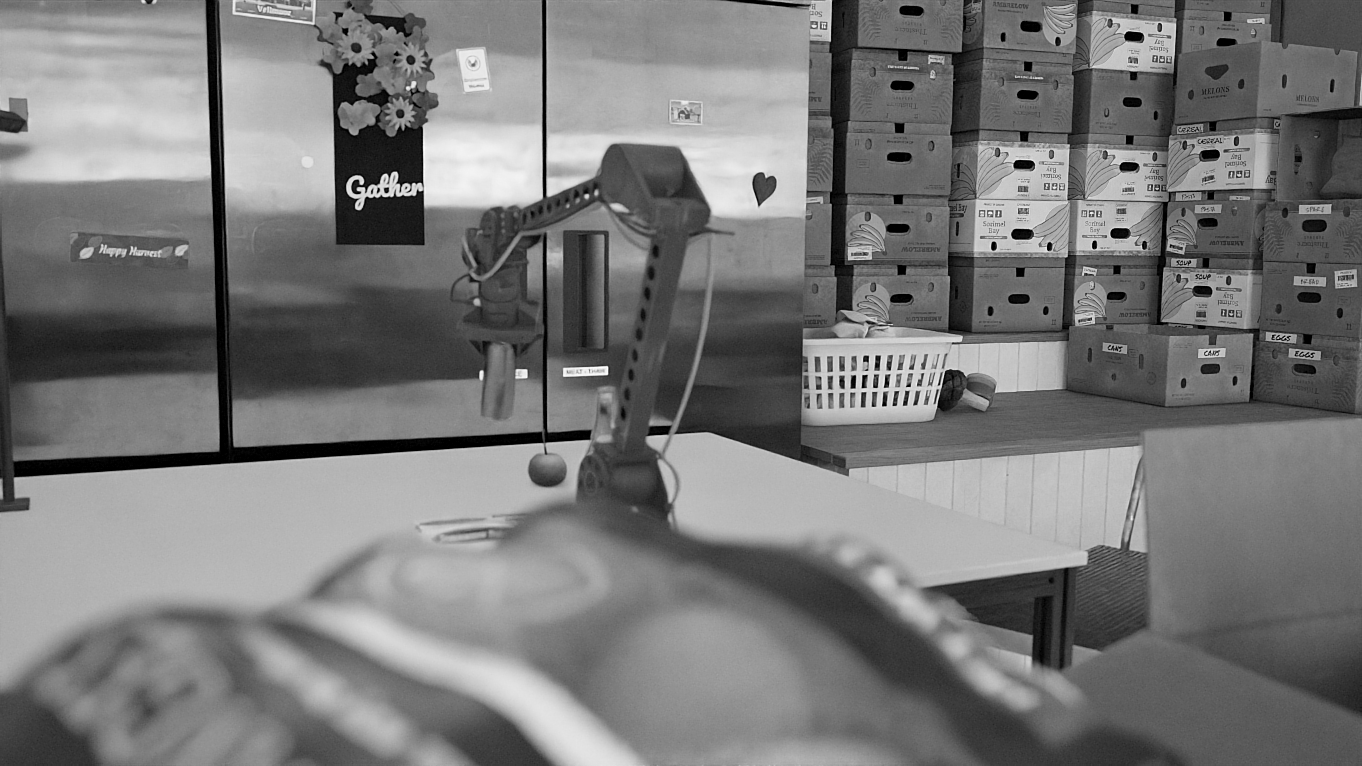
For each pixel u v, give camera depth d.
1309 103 4.396
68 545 1.843
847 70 4.249
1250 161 4.327
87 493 2.210
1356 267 3.986
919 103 4.310
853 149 4.253
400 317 2.714
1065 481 3.456
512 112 2.768
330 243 2.636
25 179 2.387
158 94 2.467
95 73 2.417
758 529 1.991
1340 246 4.036
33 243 2.405
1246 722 0.834
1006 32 4.392
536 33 2.771
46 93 2.386
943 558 1.822
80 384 2.466
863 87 4.242
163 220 2.496
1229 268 4.431
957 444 3.344
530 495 2.233
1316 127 4.347
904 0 4.206
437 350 2.756
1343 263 4.031
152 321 2.508
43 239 2.411
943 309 4.430
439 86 2.695
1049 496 3.437
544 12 2.787
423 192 2.701
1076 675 0.947
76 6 2.391
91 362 2.470
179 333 2.531
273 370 2.616
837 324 3.735
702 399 3.043
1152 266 4.806
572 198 1.643
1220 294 4.463
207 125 2.511
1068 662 1.887
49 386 2.443
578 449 2.719
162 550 1.820
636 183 1.448
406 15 2.636
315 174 2.608
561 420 2.896
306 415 2.654
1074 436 3.497
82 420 2.474
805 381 3.745
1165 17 4.694
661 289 1.482
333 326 2.657
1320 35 5.564
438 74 2.691
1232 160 4.394
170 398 2.538
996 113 4.416
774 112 3.039
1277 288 4.250
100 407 2.485
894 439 3.411
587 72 2.830
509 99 2.762
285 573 1.704
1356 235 3.984
